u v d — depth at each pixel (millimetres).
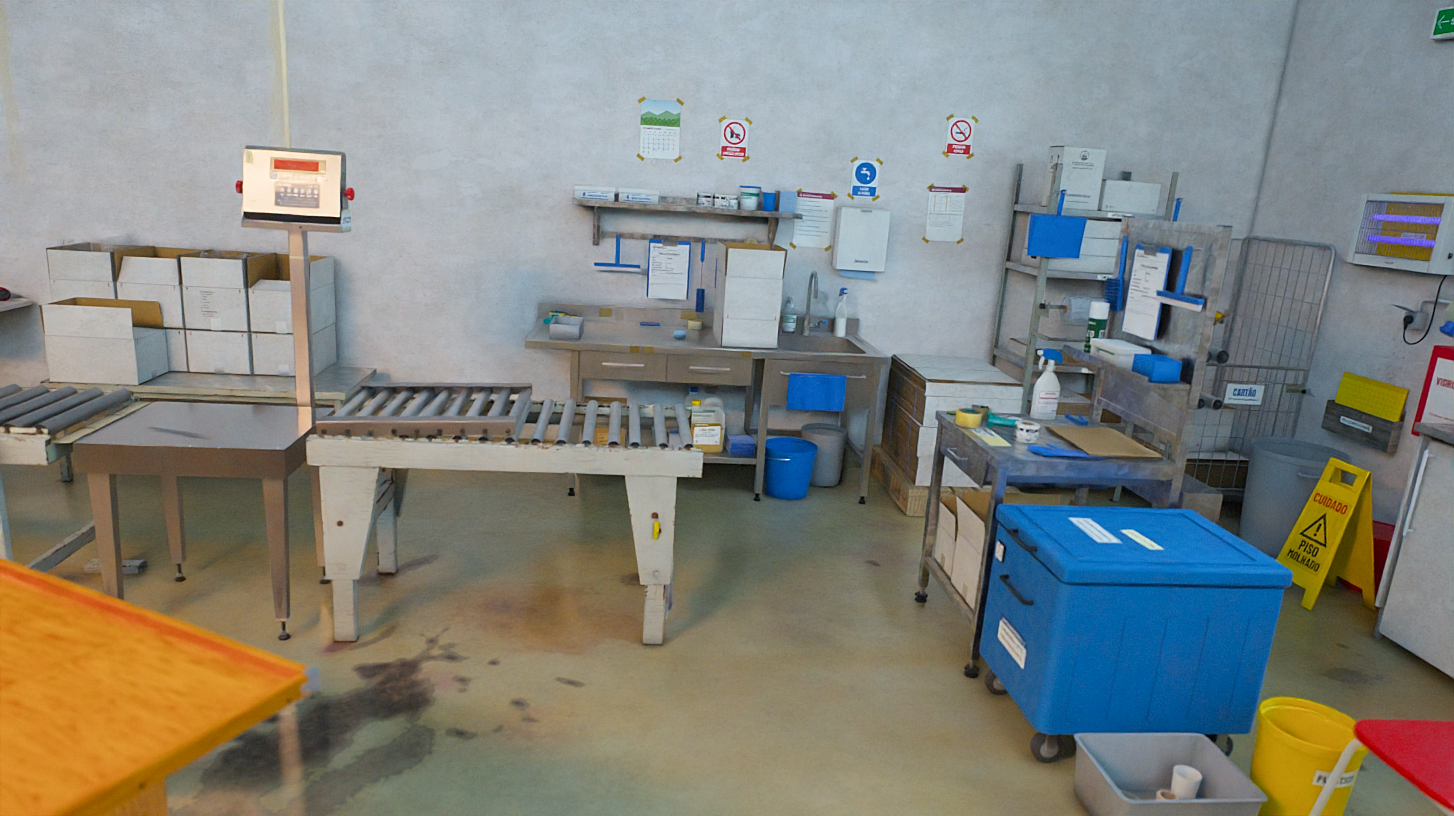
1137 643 2633
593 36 4795
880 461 5378
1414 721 2206
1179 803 2358
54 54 4564
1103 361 3292
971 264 5311
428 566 3802
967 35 4984
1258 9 5107
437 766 2564
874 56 4963
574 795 2484
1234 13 5099
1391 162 4446
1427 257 4089
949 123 5093
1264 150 5316
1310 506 4094
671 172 5010
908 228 5221
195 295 4530
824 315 5300
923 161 5133
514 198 4961
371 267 4977
